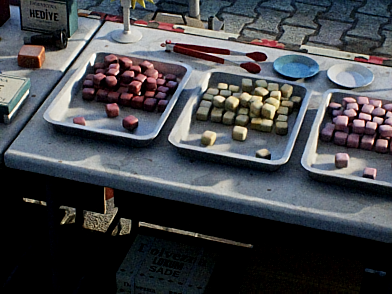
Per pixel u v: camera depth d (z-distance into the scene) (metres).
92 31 2.674
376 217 2.049
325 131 2.261
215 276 2.646
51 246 2.369
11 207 2.821
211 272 2.572
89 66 2.466
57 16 2.606
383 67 2.556
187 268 2.581
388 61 2.576
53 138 2.249
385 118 2.282
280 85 2.407
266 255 2.630
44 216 3.051
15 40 2.615
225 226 3.043
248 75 2.425
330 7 4.461
